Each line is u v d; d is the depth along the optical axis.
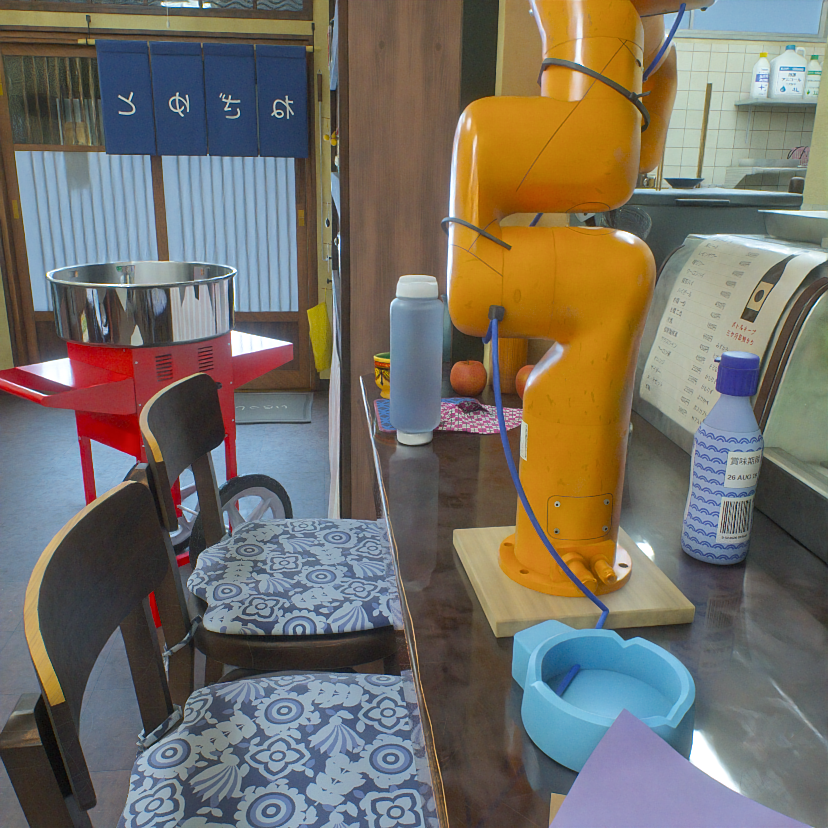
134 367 2.150
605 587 0.713
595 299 0.646
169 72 4.211
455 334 1.474
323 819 0.853
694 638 0.682
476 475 1.031
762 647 0.671
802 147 4.760
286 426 4.220
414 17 1.529
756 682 0.625
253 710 1.021
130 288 2.072
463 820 0.489
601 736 0.516
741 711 0.591
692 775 0.507
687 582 0.774
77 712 0.775
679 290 1.208
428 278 1.085
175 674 1.253
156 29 4.211
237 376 2.436
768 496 0.918
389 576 0.857
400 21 1.528
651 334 1.280
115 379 2.133
